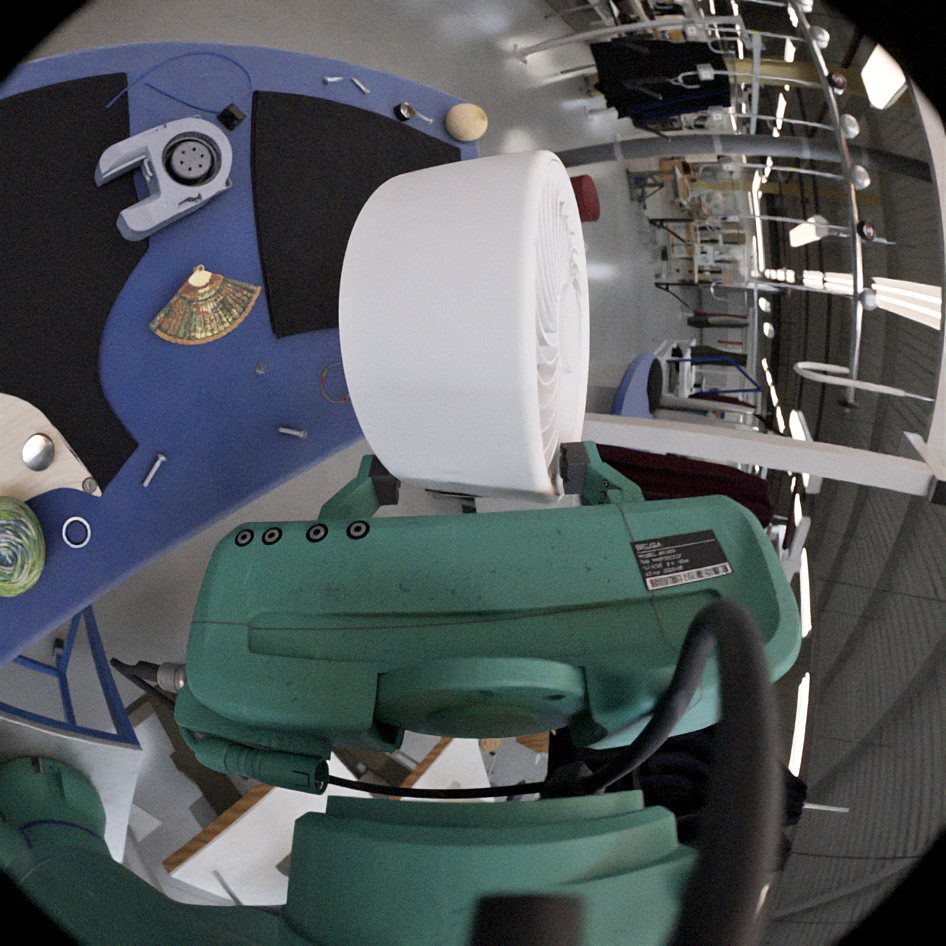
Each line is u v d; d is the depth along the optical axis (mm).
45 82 127
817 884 2820
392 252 119
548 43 2048
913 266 4476
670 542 118
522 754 4509
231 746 95
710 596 105
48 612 292
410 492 2123
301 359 544
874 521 7463
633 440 792
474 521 134
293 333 516
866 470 501
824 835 3840
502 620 110
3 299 209
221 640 107
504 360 113
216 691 95
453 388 124
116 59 185
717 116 559
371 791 128
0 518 211
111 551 362
